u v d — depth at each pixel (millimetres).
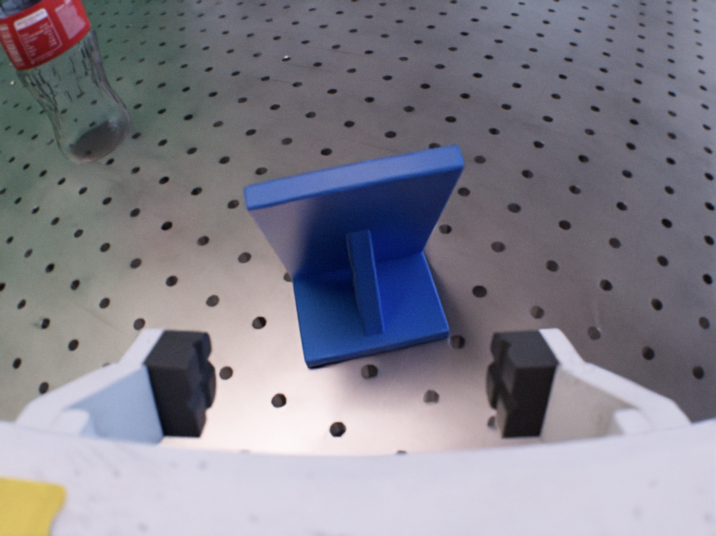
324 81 300
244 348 197
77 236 248
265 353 195
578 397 85
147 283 221
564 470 52
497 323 194
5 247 247
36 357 202
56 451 52
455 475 52
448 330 188
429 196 140
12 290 227
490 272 208
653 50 308
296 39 338
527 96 277
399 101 281
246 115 287
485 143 254
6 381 195
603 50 307
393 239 179
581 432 85
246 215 239
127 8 432
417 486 51
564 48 309
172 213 245
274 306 208
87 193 264
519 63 299
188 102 304
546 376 90
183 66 338
